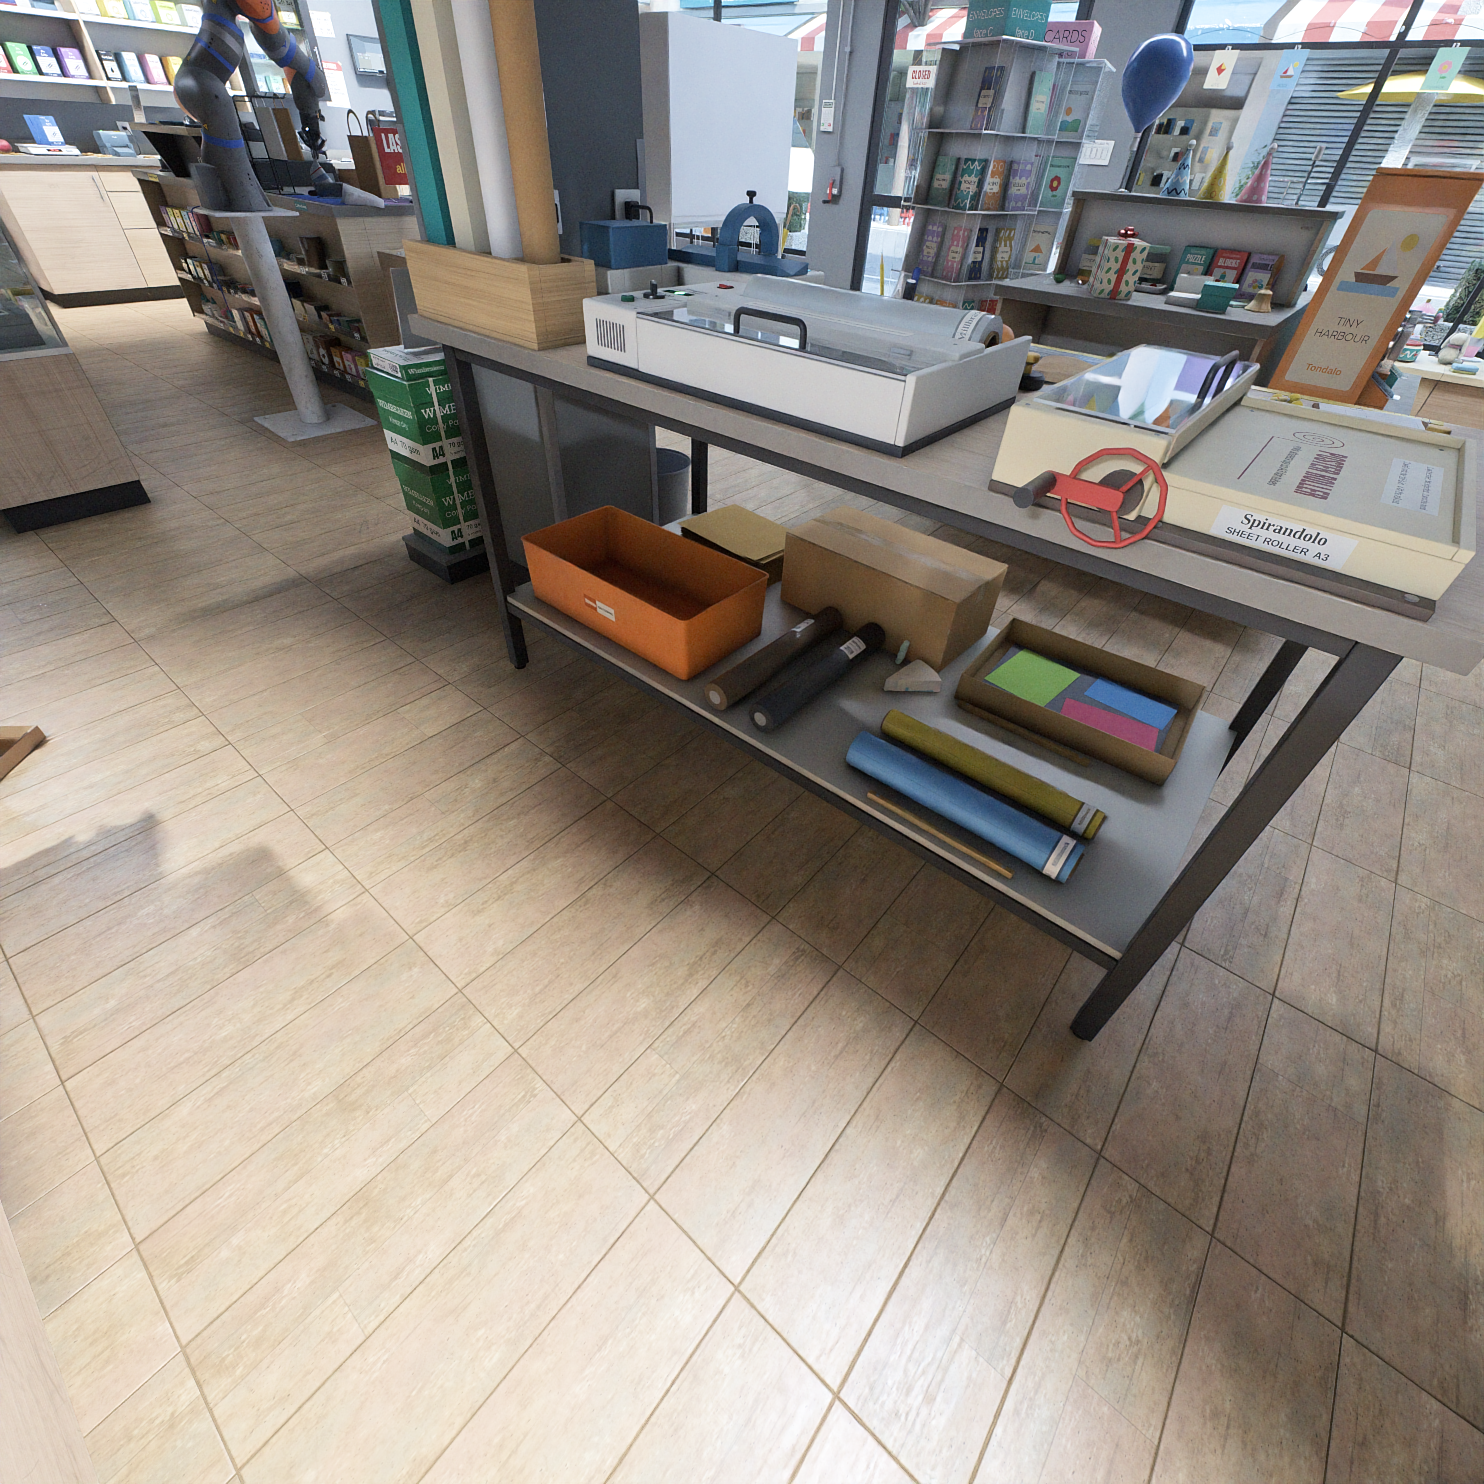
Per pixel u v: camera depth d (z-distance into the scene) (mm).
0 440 2359
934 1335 929
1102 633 2336
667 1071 1174
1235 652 2283
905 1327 934
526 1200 1024
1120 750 1420
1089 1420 873
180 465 3058
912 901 1464
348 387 3925
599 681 2000
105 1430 827
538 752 1760
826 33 5171
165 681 1907
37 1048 1155
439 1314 921
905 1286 967
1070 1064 1216
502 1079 1152
